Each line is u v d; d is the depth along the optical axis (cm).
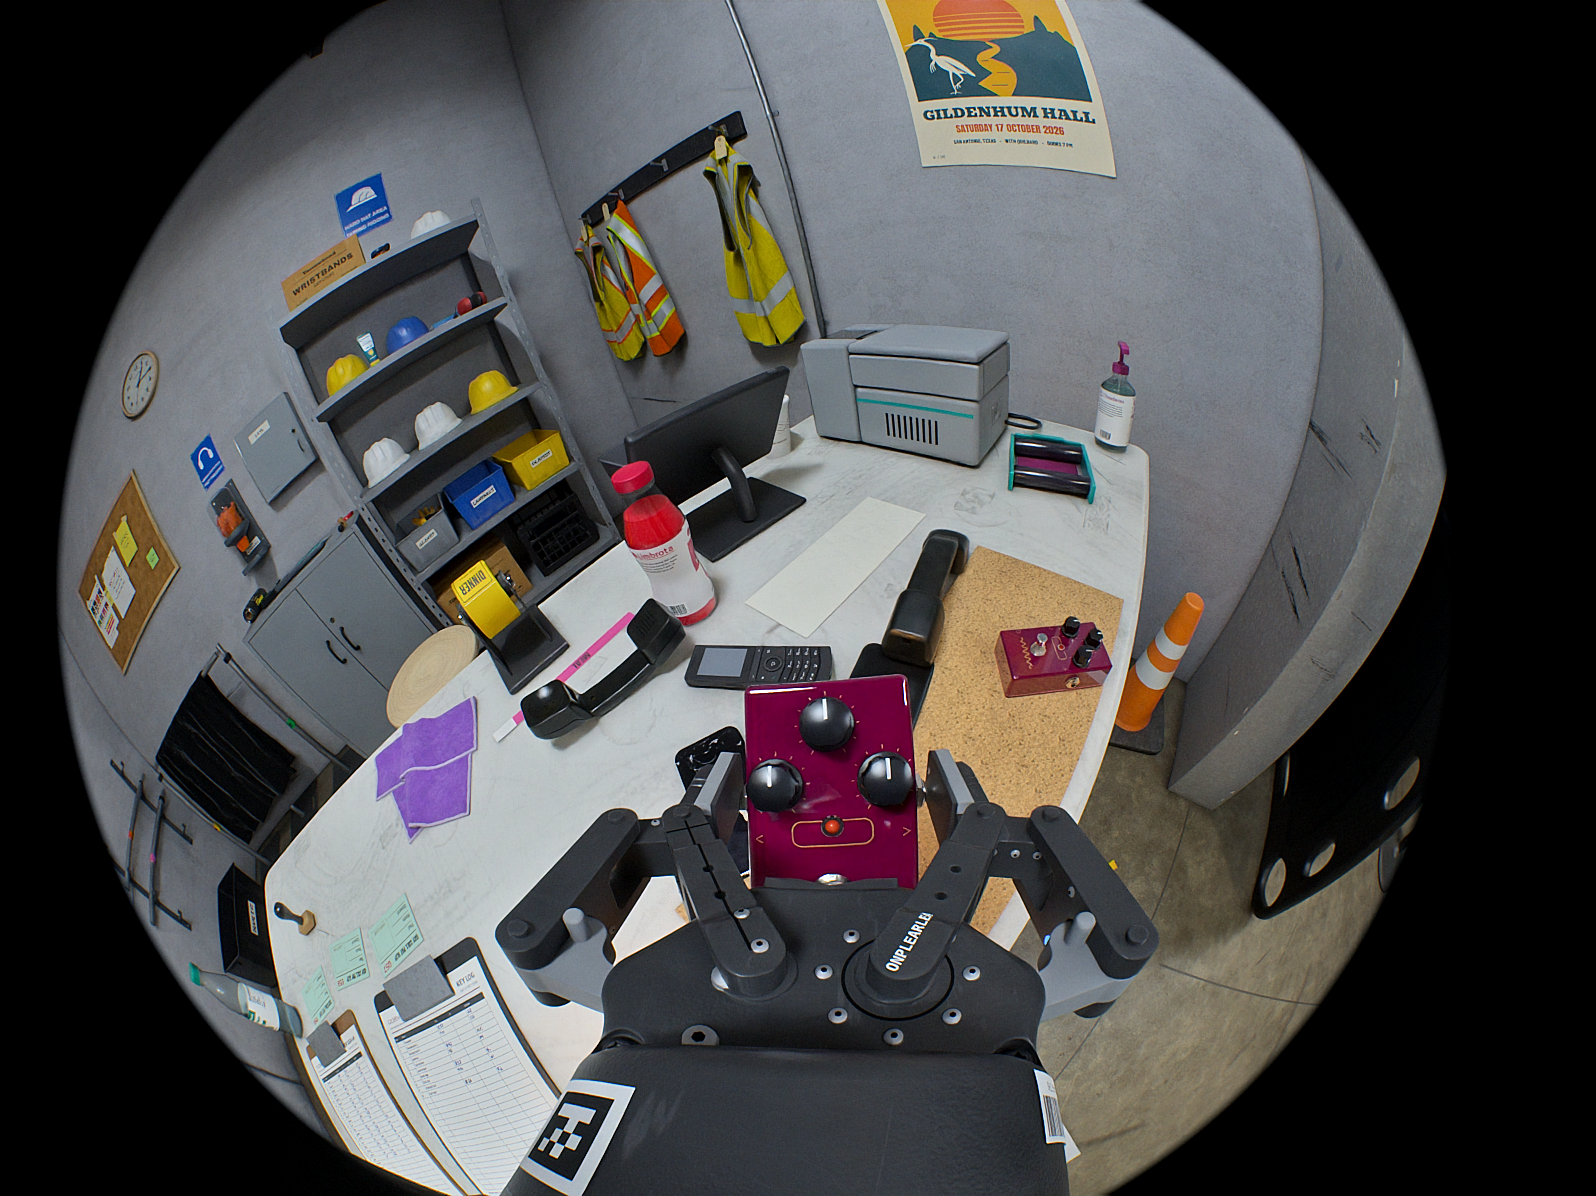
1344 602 19.6
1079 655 31.1
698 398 180.8
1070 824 8.0
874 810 12.8
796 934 6.7
